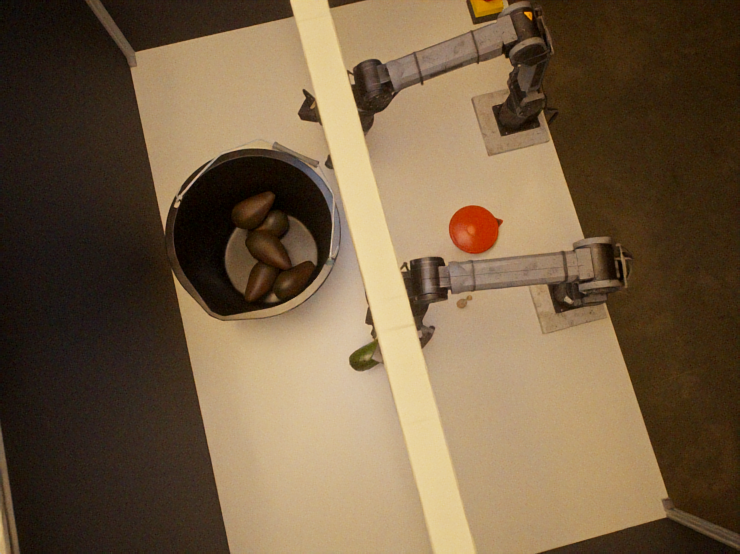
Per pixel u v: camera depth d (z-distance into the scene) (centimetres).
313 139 141.6
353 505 127.8
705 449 209.0
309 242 135.7
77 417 74.2
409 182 140.1
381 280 54.2
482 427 130.8
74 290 82.4
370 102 105.1
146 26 136.7
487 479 129.0
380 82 103.0
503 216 139.0
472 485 128.8
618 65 233.2
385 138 141.9
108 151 112.0
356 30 146.5
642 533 122.6
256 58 144.9
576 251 93.2
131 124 132.7
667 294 218.1
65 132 93.4
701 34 235.9
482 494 128.5
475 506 128.0
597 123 229.0
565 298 128.0
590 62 233.3
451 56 101.3
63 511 65.6
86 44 114.9
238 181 121.0
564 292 127.0
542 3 237.3
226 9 138.0
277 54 145.1
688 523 119.7
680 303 217.6
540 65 111.4
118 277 100.7
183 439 113.7
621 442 130.7
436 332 134.2
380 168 140.6
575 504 128.4
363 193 55.5
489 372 132.9
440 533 50.6
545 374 132.9
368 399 131.5
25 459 61.0
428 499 51.0
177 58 144.6
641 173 225.8
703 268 219.9
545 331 133.0
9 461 58.2
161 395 107.5
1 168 70.8
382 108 109.2
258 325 134.0
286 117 142.4
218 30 144.8
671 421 210.4
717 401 211.8
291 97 143.3
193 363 132.4
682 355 214.4
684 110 230.4
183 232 114.3
